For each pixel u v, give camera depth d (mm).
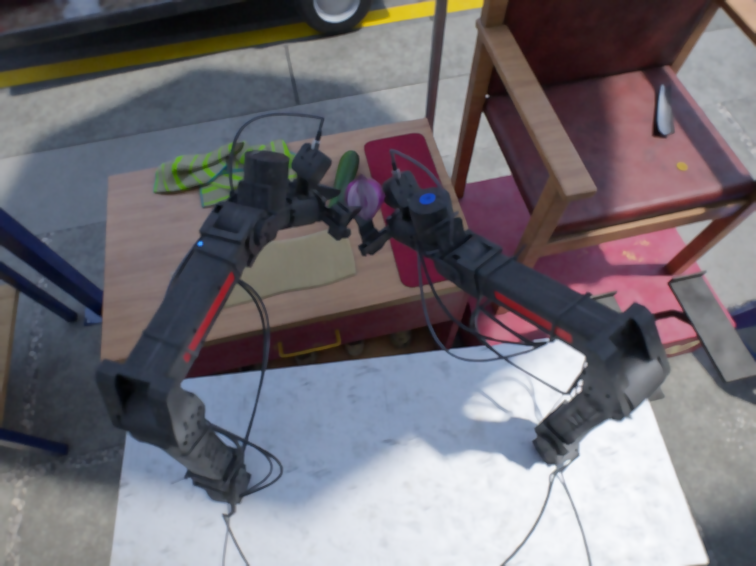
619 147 1260
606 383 521
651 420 897
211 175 1207
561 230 1170
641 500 836
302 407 923
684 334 1501
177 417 515
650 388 539
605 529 817
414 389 934
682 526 816
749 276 1876
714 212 1250
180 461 661
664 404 1658
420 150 1254
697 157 1239
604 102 1336
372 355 1659
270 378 951
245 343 1106
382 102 2357
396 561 802
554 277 1603
